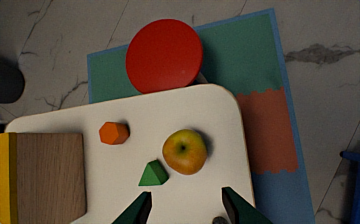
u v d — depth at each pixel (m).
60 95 1.036
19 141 0.256
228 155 0.301
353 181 0.668
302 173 0.707
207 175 0.306
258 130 0.760
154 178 0.288
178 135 0.267
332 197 0.679
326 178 0.690
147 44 0.597
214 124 0.312
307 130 0.722
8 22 1.210
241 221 0.084
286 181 0.716
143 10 0.960
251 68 0.792
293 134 0.728
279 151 0.733
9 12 1.219
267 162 0.739
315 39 0.748
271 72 0.771
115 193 0.343
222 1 0.861
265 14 0.801
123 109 0.357
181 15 0.904
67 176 0.323
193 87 0.327
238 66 0.806
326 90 0.720
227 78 0.813
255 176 0.744
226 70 0.817
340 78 0.712
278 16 0.793
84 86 1.001
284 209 0.707
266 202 0.725
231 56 0.818
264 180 0.735
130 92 0.922
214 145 0.308
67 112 0.389
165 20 0.590
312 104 0.727
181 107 0.329
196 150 0.252
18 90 1.075
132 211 0.093
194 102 0.324
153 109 0.341
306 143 0.718
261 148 0.750
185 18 0.898
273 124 0.748
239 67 0.805
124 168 0.343
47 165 0.290
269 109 0.758
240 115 0.305
